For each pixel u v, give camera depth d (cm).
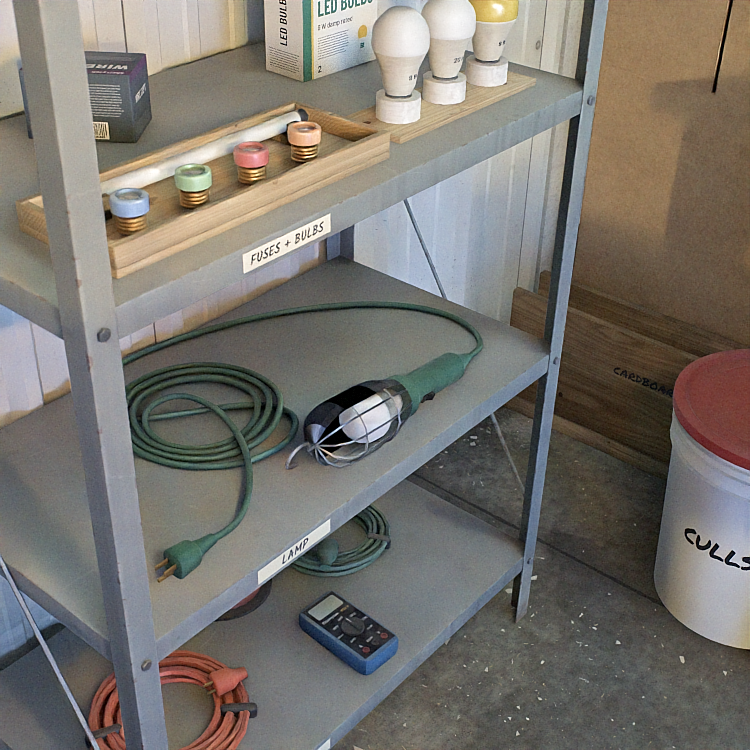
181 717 142.1
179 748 138.2
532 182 213.4
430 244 195.0
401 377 132.7
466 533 172.5
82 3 122.0
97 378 86.2
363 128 110.2
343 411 122.8
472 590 162.2
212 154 103.6
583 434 215.0
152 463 127.3
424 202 188.7
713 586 168.1
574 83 130.6
